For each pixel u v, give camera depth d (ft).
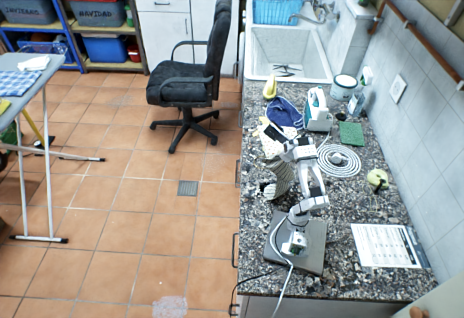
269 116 4.407
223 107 9.321
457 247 2.542
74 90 9.824
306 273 2.808
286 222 3.129
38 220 6.407
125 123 8.700
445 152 2.751
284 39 6.839
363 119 4.440
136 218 6.505
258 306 3.010
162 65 7.542
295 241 2.713
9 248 5.947
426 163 3.021
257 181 3.571
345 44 4.749
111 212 6.594
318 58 5.873
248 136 4.118
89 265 5.754
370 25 4.335
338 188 3.522
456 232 2.563
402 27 3.600
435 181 2.869
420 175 3.110
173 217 6.544
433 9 3.077
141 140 8.213
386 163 3.822
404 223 3.207
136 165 7.573
